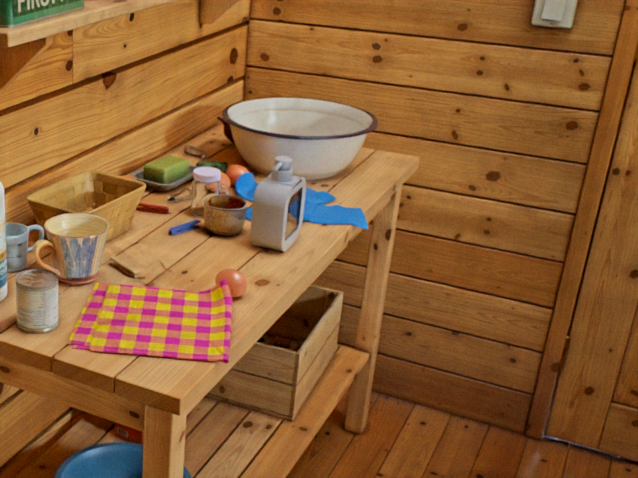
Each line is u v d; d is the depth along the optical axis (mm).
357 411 2358
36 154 1690
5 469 1843
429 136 2248
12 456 1871
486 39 2108
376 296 2223
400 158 2114
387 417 2451
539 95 2090
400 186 2128
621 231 2102
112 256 1569
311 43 2321
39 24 1320
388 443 2345
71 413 2031
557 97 2073
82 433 1959
